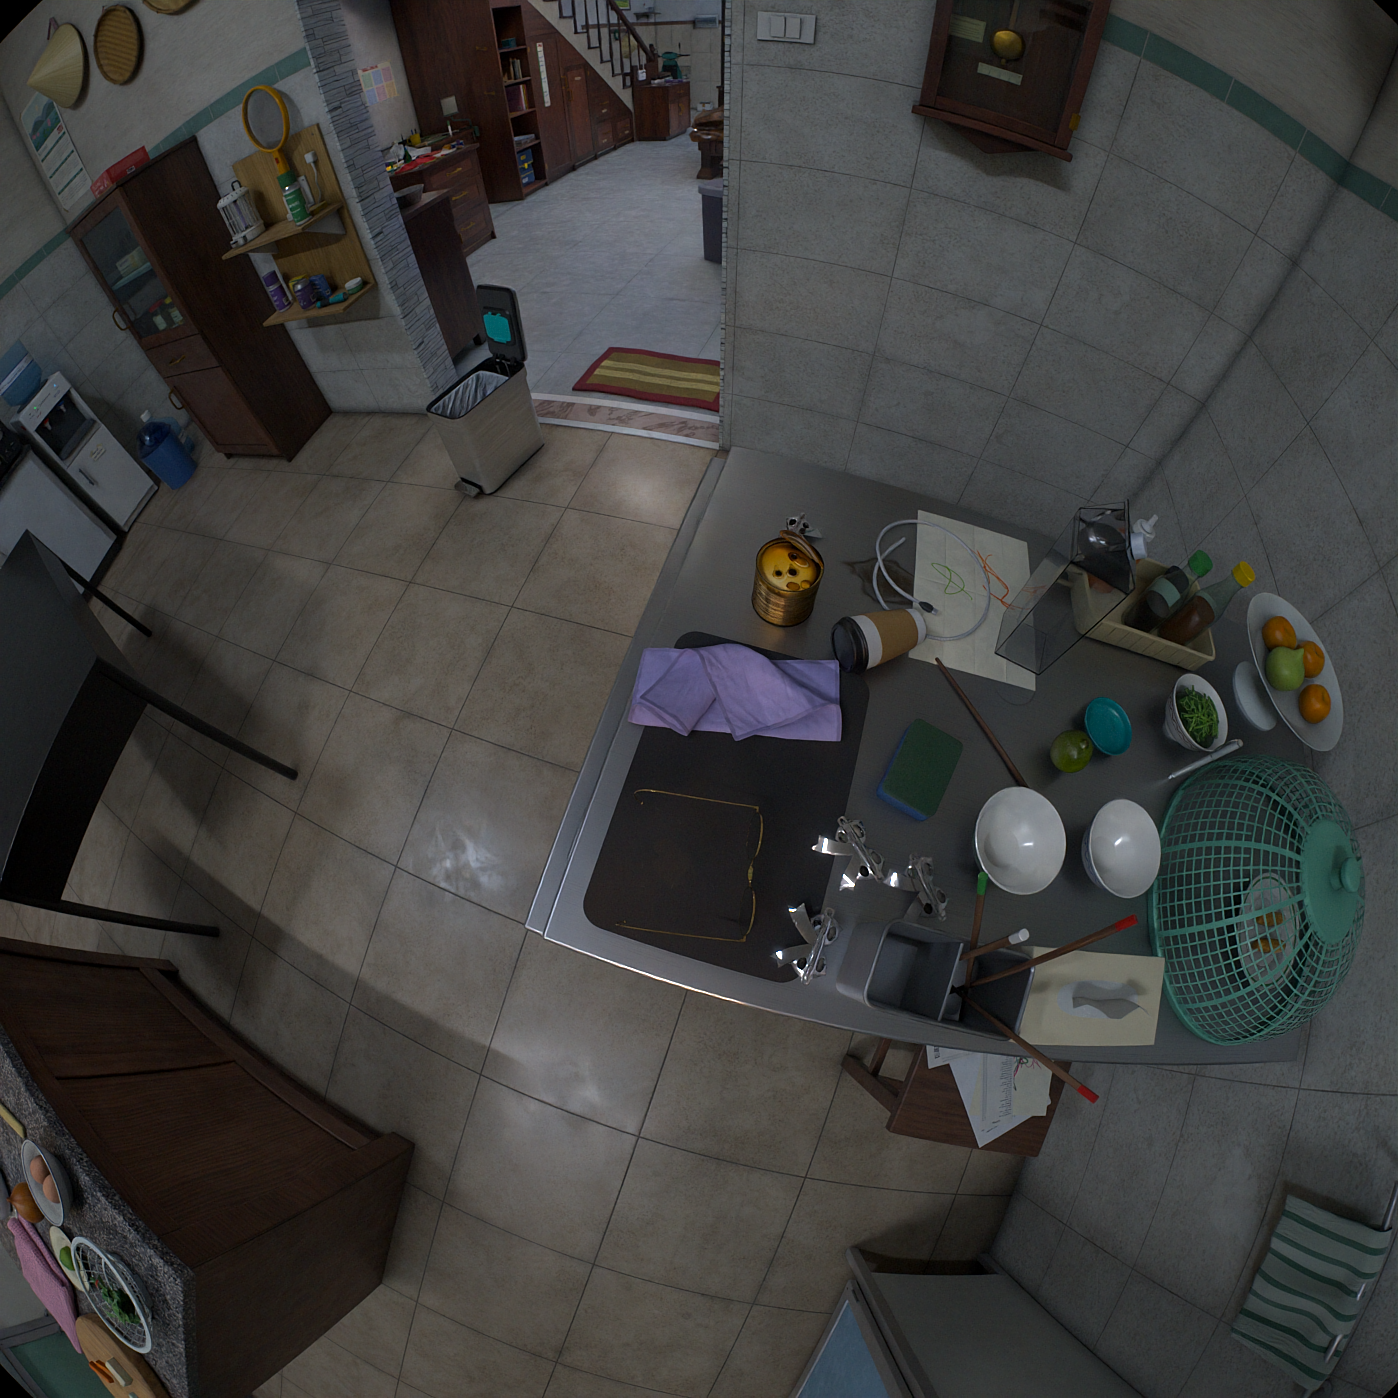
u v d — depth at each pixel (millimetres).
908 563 706
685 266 2471
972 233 896
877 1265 858
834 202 941
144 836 1247
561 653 1501
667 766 592
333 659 1503
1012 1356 425
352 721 1421
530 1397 648
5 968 462
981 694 630
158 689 1468
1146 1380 238
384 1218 819
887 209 917
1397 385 340
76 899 1123
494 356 1531
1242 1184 374
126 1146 387
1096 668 646
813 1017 493
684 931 525
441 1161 963
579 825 592
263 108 666
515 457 1742
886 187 867
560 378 2019
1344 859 361
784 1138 1017
